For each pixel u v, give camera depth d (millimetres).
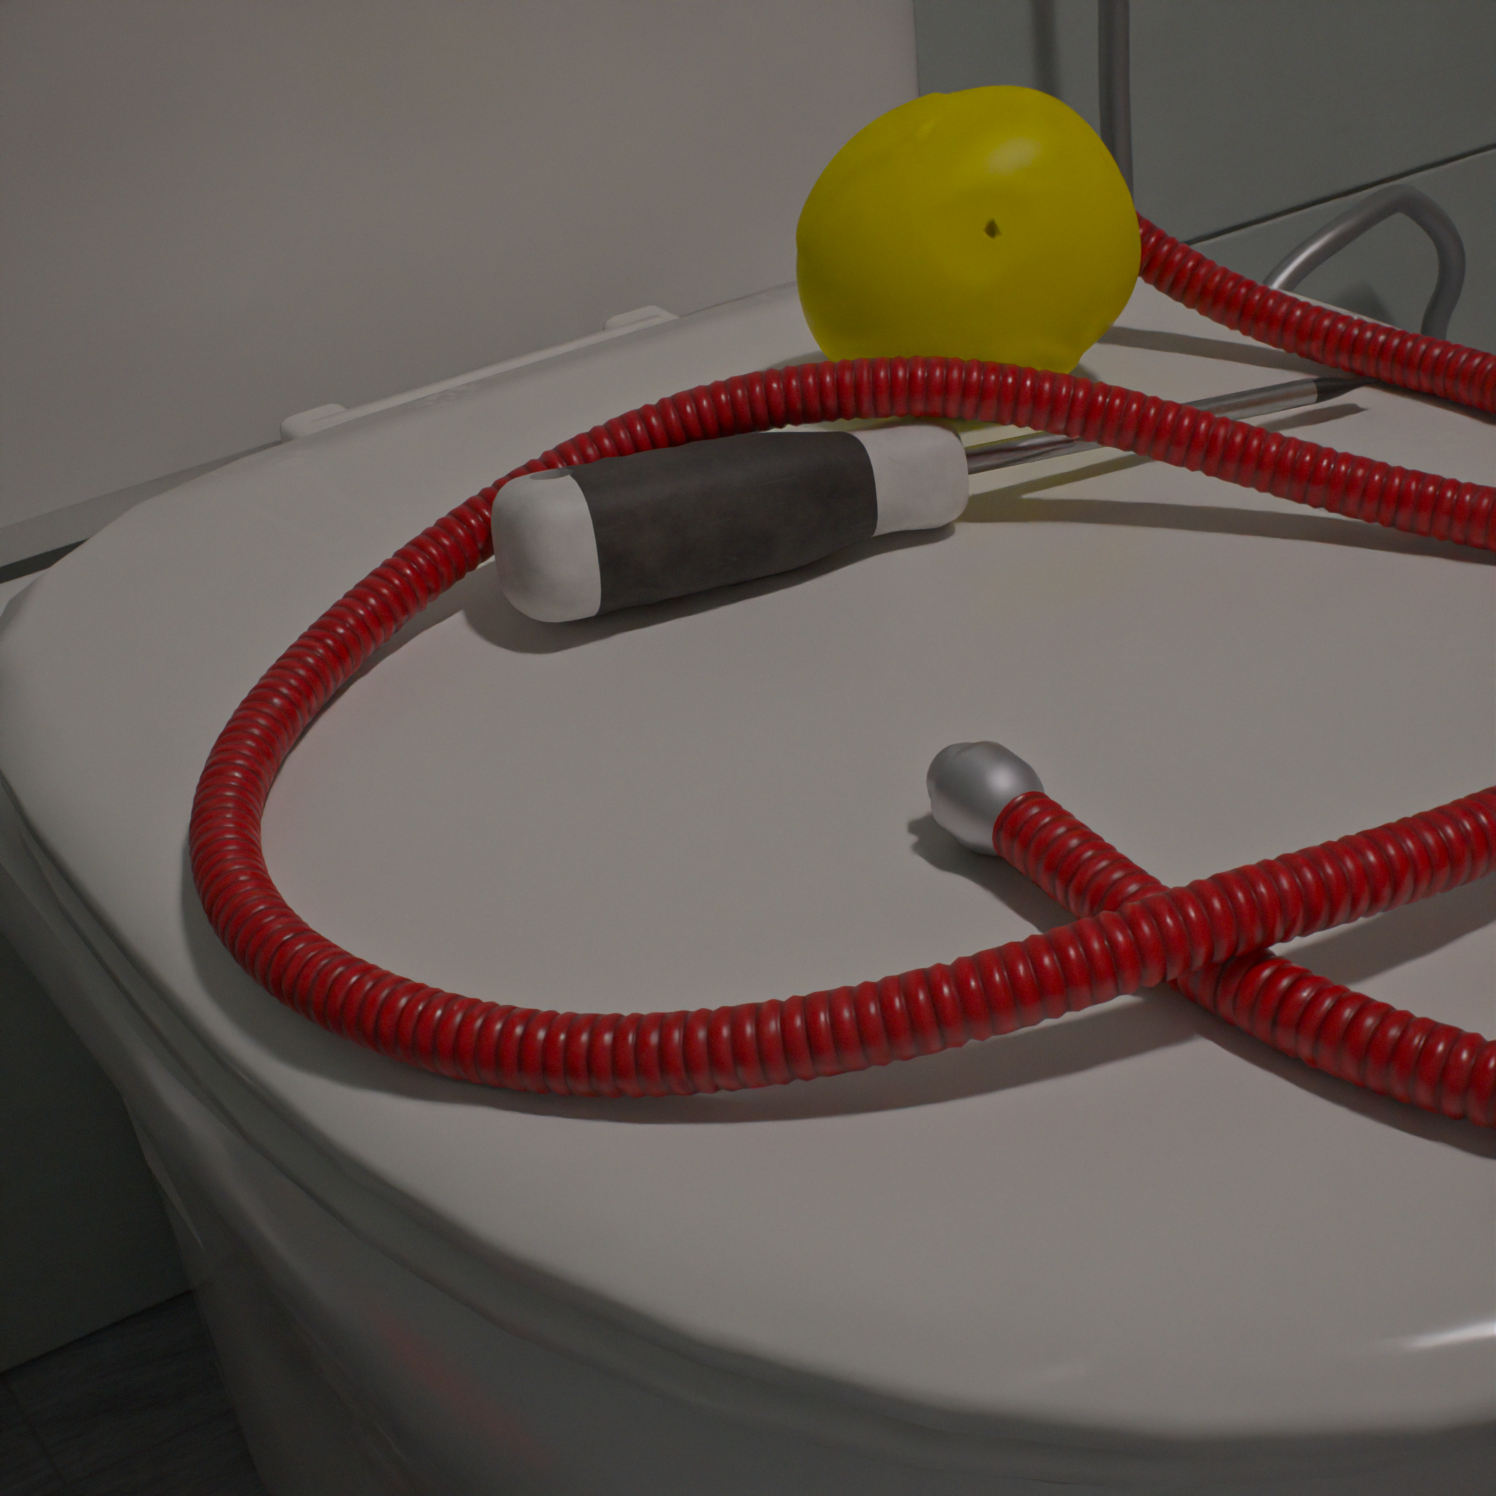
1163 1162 399
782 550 565
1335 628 535
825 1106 419
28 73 684
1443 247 1208
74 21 685
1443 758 488
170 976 487
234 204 727
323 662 543
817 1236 395
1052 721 513
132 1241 1065
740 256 822
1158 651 534
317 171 737
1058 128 624
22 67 682
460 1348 468
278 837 509
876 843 481
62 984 596
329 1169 462
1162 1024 427
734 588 576
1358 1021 402
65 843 532
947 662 538
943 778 468
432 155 754
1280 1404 366
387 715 543
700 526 555
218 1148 520
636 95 782
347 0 723
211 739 545
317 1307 517
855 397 576
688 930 464
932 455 576
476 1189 422
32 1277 1045
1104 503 597
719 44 791
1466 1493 412
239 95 717
